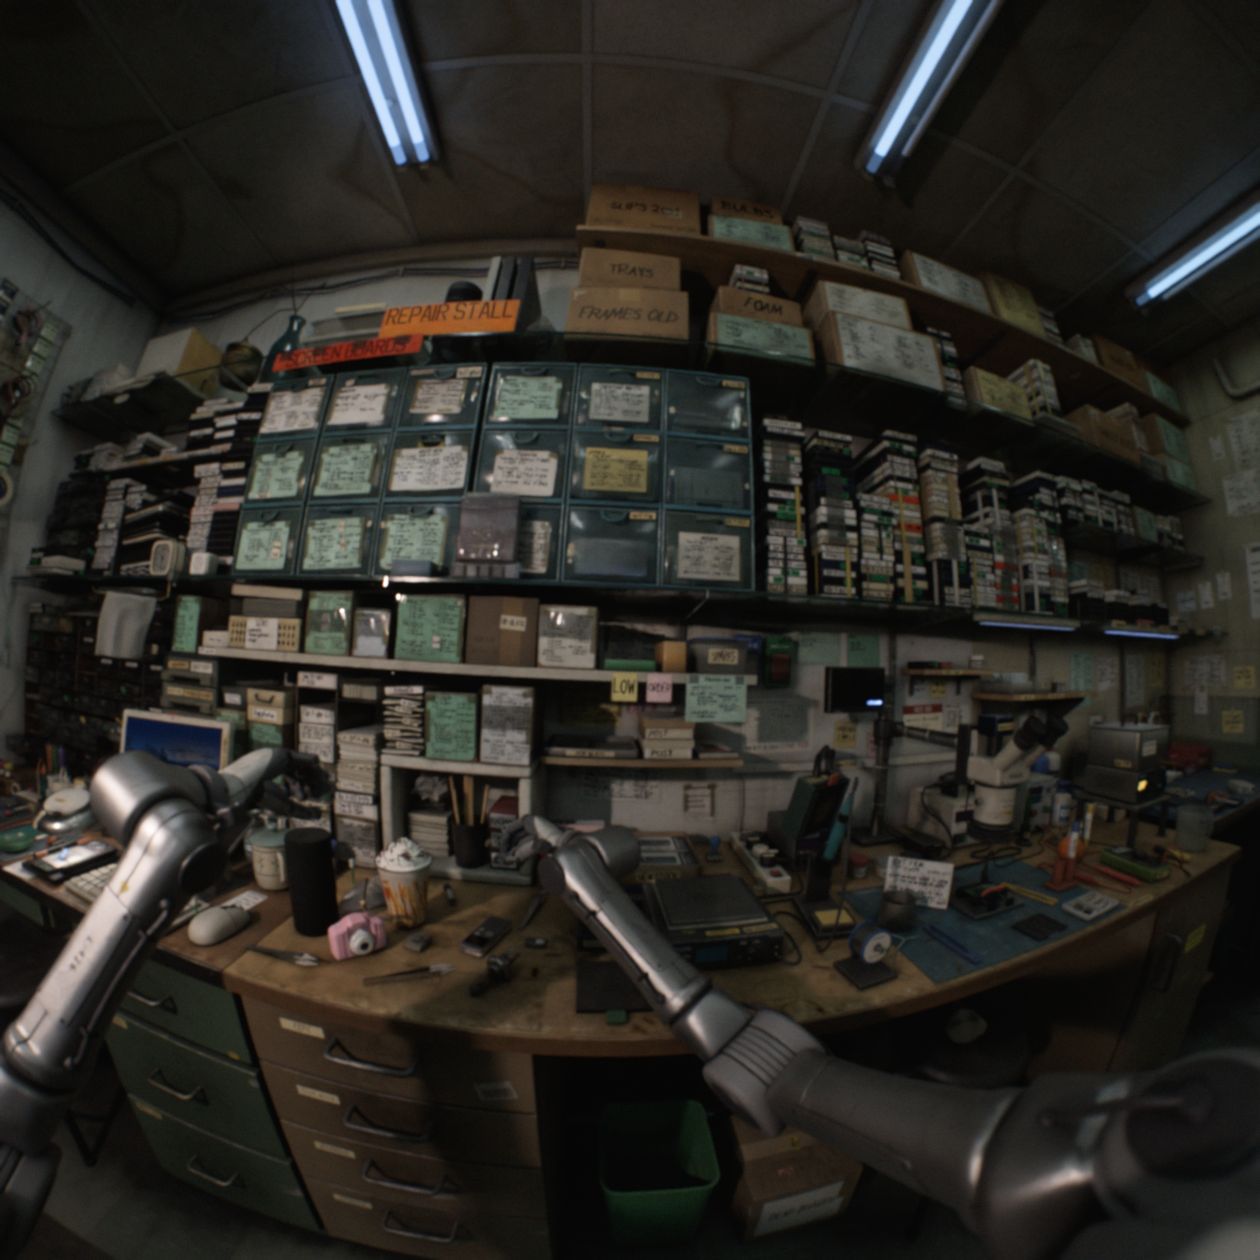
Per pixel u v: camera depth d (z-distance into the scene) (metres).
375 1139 0.381
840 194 0.957
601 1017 0.454
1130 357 1.095
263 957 0.432
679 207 0.949
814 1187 0.492
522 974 0.528
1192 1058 0.080
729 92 0.698
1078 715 1.223
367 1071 0.396
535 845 0.553
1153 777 0.737
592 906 0.478
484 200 1.030
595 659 0.847
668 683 0.845
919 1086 0.194
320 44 0.462
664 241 0.944
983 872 0.708
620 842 0.574
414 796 0.908
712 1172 0.514
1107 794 0.809
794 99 0.693
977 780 0.683
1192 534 1.170
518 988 0.496
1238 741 0.940
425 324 0.842
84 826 0.446
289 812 0.417
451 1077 0.407
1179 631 0.963
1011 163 0.693
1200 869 0.524
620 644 1.113
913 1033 0.628
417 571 0.799
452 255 1.152
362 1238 0.344
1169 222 0.617
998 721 0.673
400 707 0.812
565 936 0.639
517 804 0.884
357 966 0.475
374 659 0.804
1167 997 0.502
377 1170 0.373
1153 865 0.560
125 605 0.642
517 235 1.185
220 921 0.441
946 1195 0.123
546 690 1.092
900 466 1.012
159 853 0.219
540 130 0.813
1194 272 0.694
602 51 0.604
